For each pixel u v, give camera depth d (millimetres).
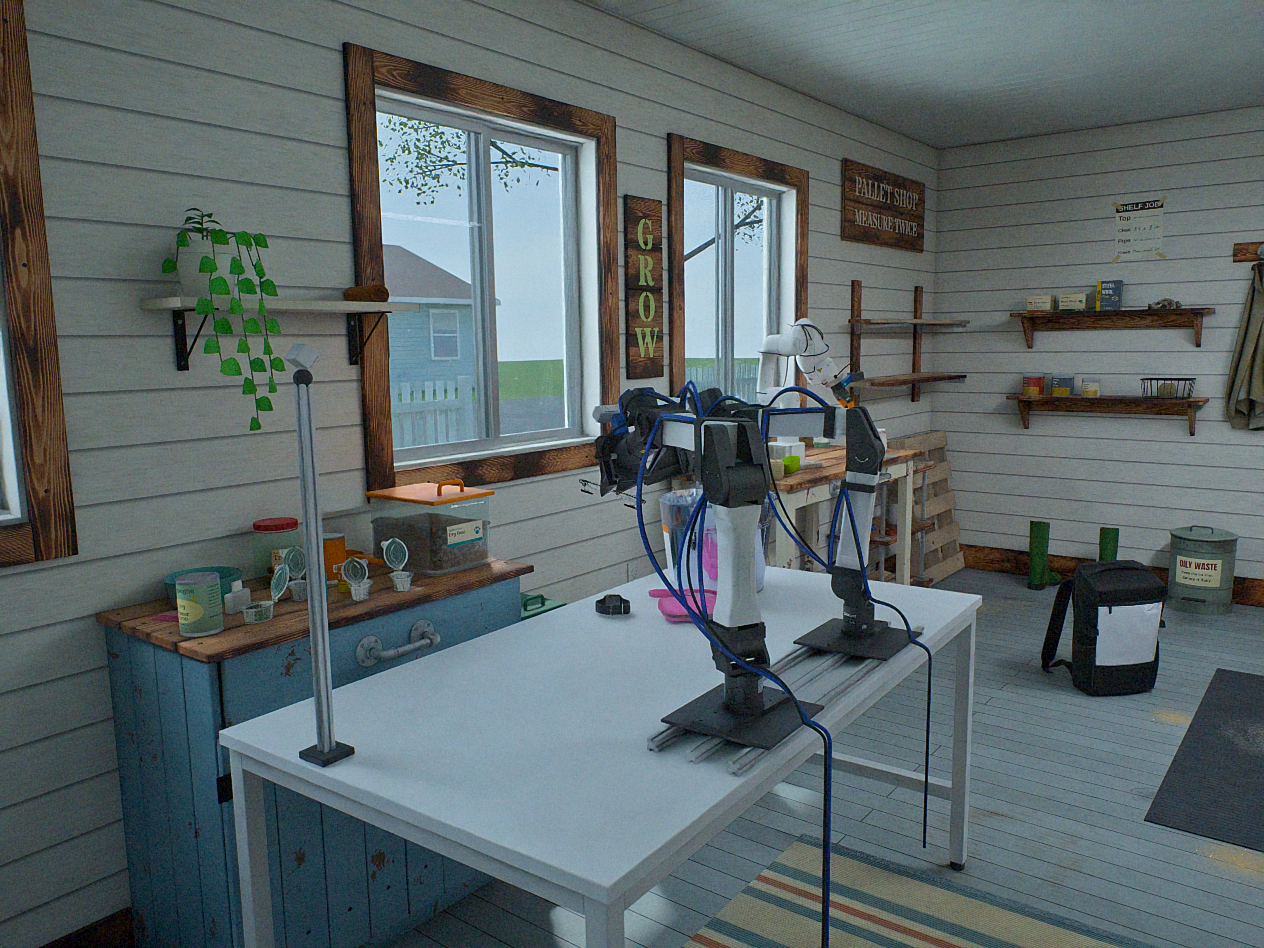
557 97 2920
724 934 2154
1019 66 3775
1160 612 3533
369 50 2357
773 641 1998
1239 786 2821
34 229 1805
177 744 1835
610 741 1510
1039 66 3779
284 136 2215
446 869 2199
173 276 2037
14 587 1841
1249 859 2438
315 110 2273
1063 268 5047
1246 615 4543
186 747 1813
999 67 3787
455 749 1488
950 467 5473
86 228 1894
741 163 3734
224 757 1740
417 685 1770
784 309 4228
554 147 3040
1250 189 4504
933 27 3285
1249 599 4698
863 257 4712
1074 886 2330
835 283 4493
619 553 3339
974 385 5409
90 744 1975
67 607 1920
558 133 2940
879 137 4752
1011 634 4304
